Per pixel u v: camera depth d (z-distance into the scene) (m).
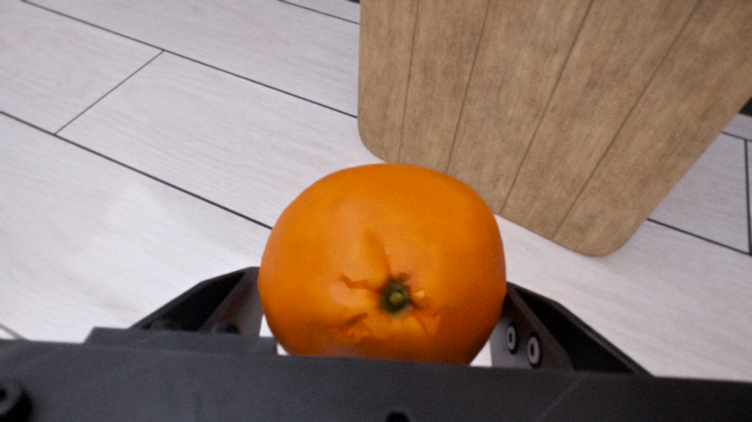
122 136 0.406
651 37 0.225
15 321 0.301
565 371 0.052
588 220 0.322
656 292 0.334
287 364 0.051
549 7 0.241
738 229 0.372
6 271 0.323
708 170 0.411
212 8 0.536
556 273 0.340
